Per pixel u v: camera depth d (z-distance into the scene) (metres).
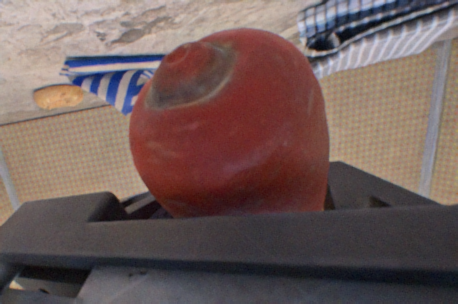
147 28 0.277
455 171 0.743
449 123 0.740
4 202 0.854
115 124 0.814
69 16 0.223
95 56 0.337
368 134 0.799
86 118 0.811
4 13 0.201
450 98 0.727
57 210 0.052
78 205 0.050
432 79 0.747
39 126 0.823
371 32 0.277
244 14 0.286
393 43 0.292
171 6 0.237
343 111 0.781
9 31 0.230
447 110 0.740
